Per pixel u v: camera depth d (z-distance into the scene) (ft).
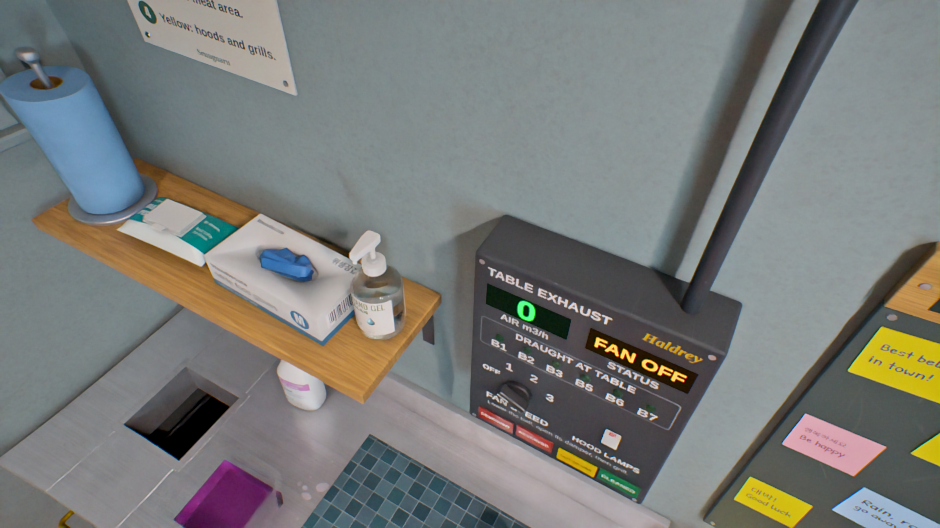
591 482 3.577
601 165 2.126
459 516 3.719
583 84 1.961
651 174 2.046
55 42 3.416
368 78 2.444
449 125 2.377
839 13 1.361
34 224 3.575
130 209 3.577
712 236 1.902
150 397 4.293
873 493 2.427
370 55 2.359
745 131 1.790
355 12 2.262
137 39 3.118
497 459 3.979
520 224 2.468
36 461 3.993
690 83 1.782
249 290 3.004
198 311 3.128
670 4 1.672
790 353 2.235
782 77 1.519
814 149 1.725
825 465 2.464
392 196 2.860
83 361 4.336
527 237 2.414
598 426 2.700
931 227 1.716
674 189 2.038
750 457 2.716
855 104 1.605
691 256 2.180
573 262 2.316
